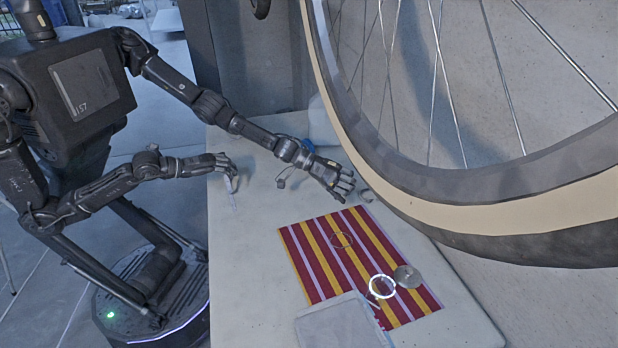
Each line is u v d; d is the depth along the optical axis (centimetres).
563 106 50.1
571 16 46.7
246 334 70.9
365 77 119.6
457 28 69.3
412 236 92.3
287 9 224.3
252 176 117.0
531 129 56.2
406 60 90.8
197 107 100.4
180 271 142.8
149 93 374.8
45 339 147.1
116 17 735.9
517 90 57.5
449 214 23.9
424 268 83.5
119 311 129.8
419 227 28.9
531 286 62.0
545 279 58.7
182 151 272.4
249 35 227.7
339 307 73.2
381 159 36.1
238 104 254.5
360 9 113.8
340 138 45.7
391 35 96.4
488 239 20.3
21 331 150.4
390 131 107.6
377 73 109.6
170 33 602.7
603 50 43.5
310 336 68.6
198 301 132.5
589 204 13.8
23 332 150.0
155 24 566.8
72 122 83.3
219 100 102.2
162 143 283.7
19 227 205.0
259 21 224.2
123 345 124.4
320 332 69.2
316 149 130.4
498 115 62.6
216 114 102.5
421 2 79.8
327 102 49.2
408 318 72.5
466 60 68.4
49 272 176.7
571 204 14.7
